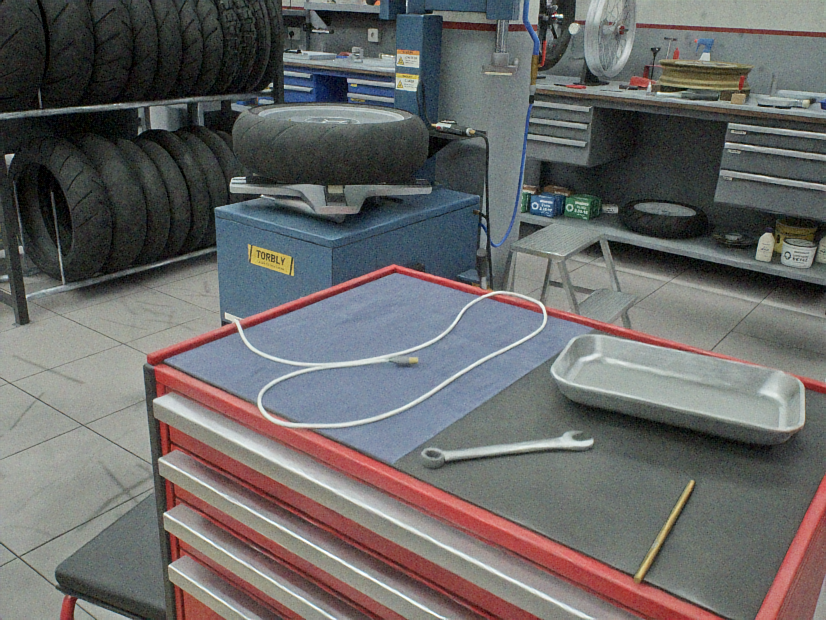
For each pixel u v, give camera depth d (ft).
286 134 7.376
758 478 2.365
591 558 2.003
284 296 8.046
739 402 2.732
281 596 2.690
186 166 11.941
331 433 2.509
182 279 12.434
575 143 13.622
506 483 2.289
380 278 3.935
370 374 2.917
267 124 7.505
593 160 13.872
